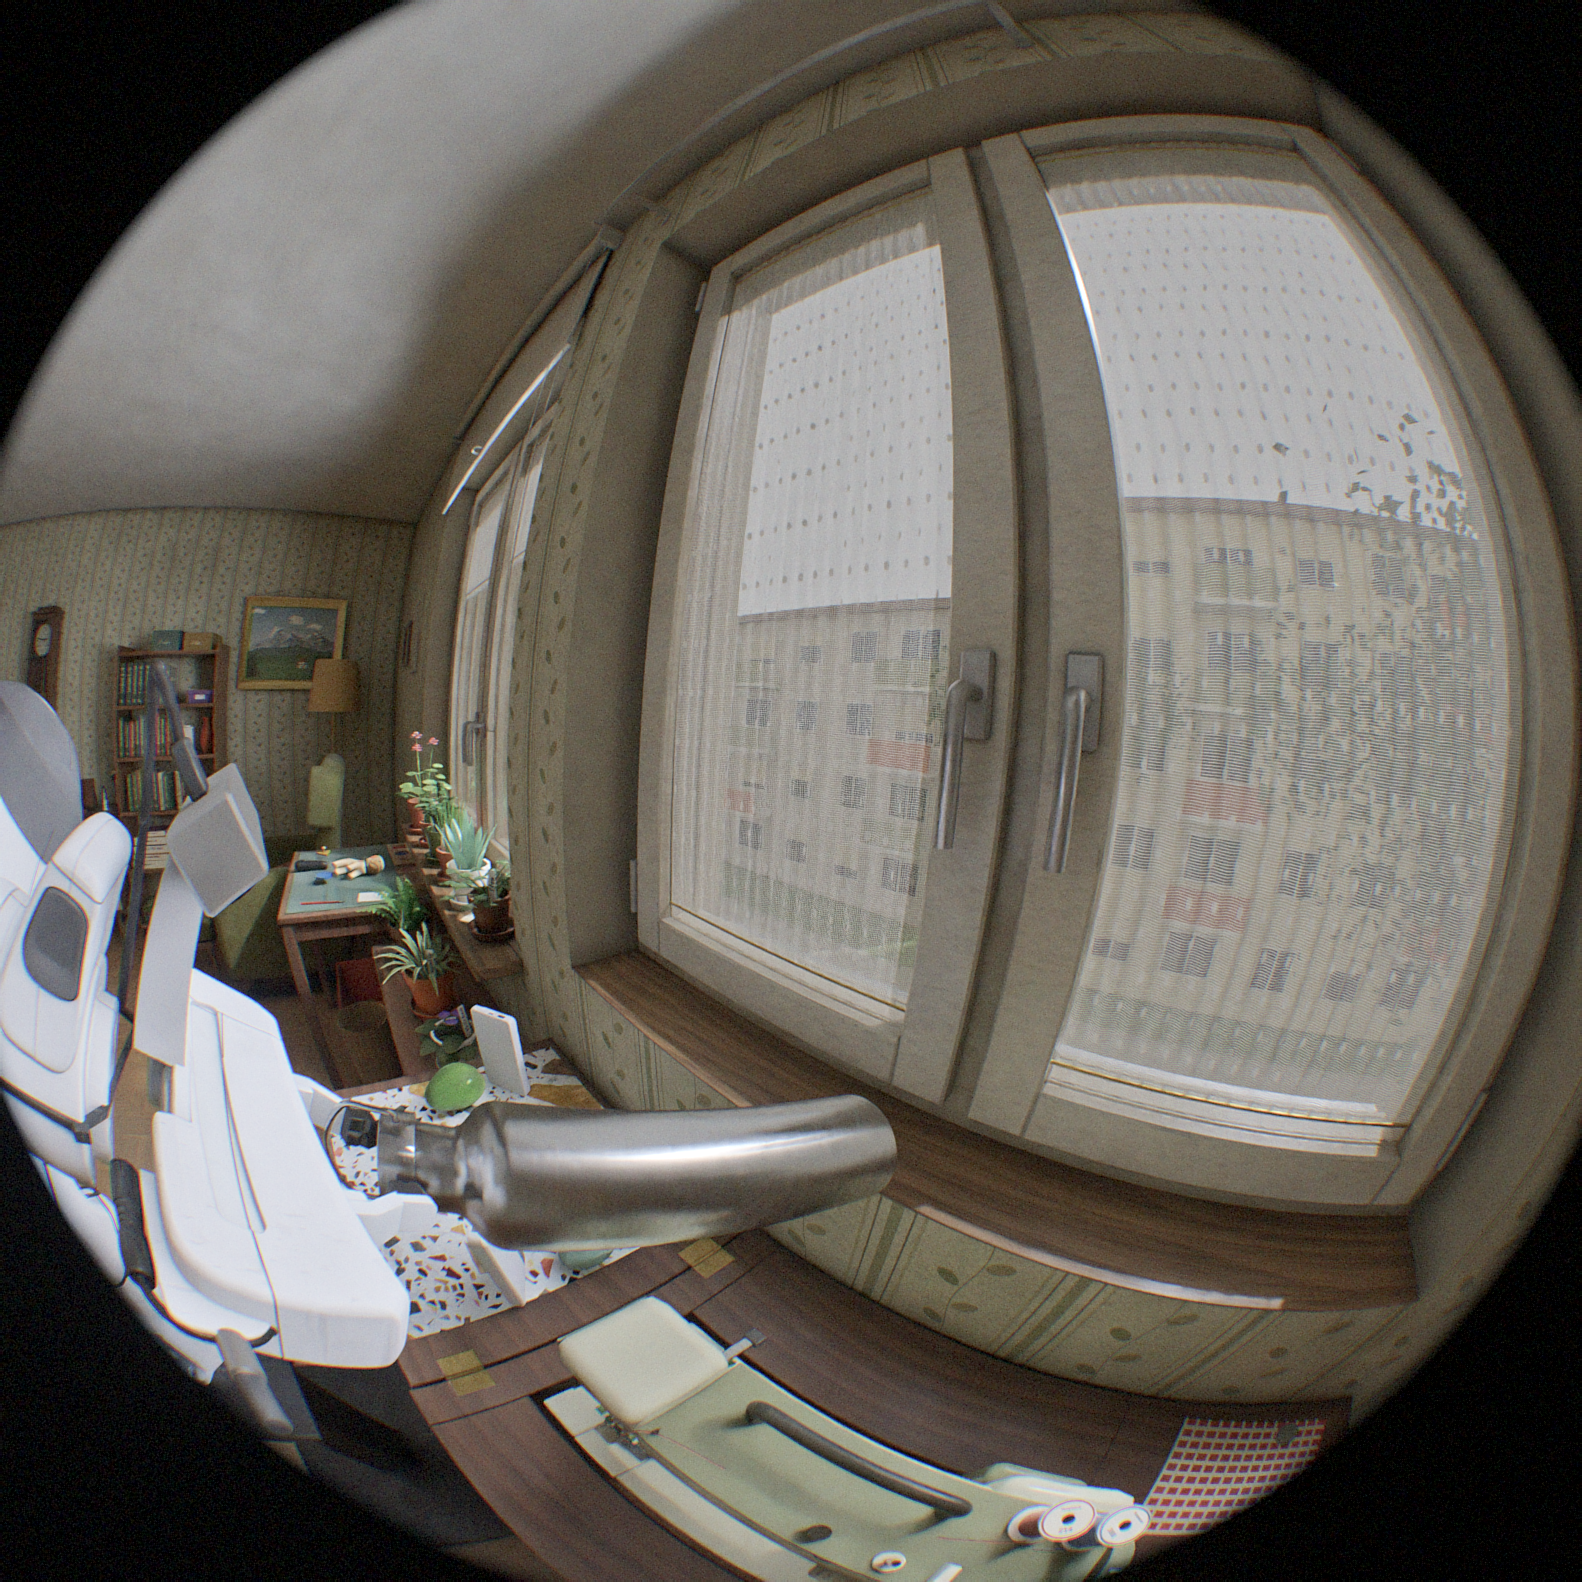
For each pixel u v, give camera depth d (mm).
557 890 674
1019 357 341
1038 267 285
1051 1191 303
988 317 330
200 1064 65
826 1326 286
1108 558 303
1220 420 237
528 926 783
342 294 524
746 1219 192
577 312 673
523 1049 684
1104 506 299
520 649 760
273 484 1344
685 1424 95
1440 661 144
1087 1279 200
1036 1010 345
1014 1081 353
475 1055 702
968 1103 403
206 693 1385
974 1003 405
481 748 1281
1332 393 159
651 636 661
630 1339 152
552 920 699
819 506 493
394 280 578
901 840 446
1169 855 299
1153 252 219
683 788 660
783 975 551
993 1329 238
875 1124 270
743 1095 450
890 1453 78
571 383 705
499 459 1342
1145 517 297
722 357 601
